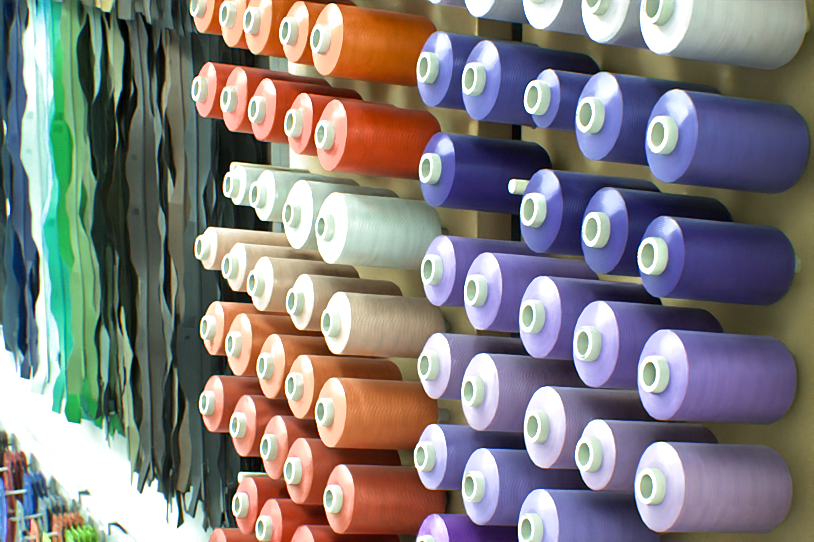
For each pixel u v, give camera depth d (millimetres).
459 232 944
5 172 1655
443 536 901
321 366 980
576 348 761
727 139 697
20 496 1803
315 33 912
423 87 870
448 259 874
